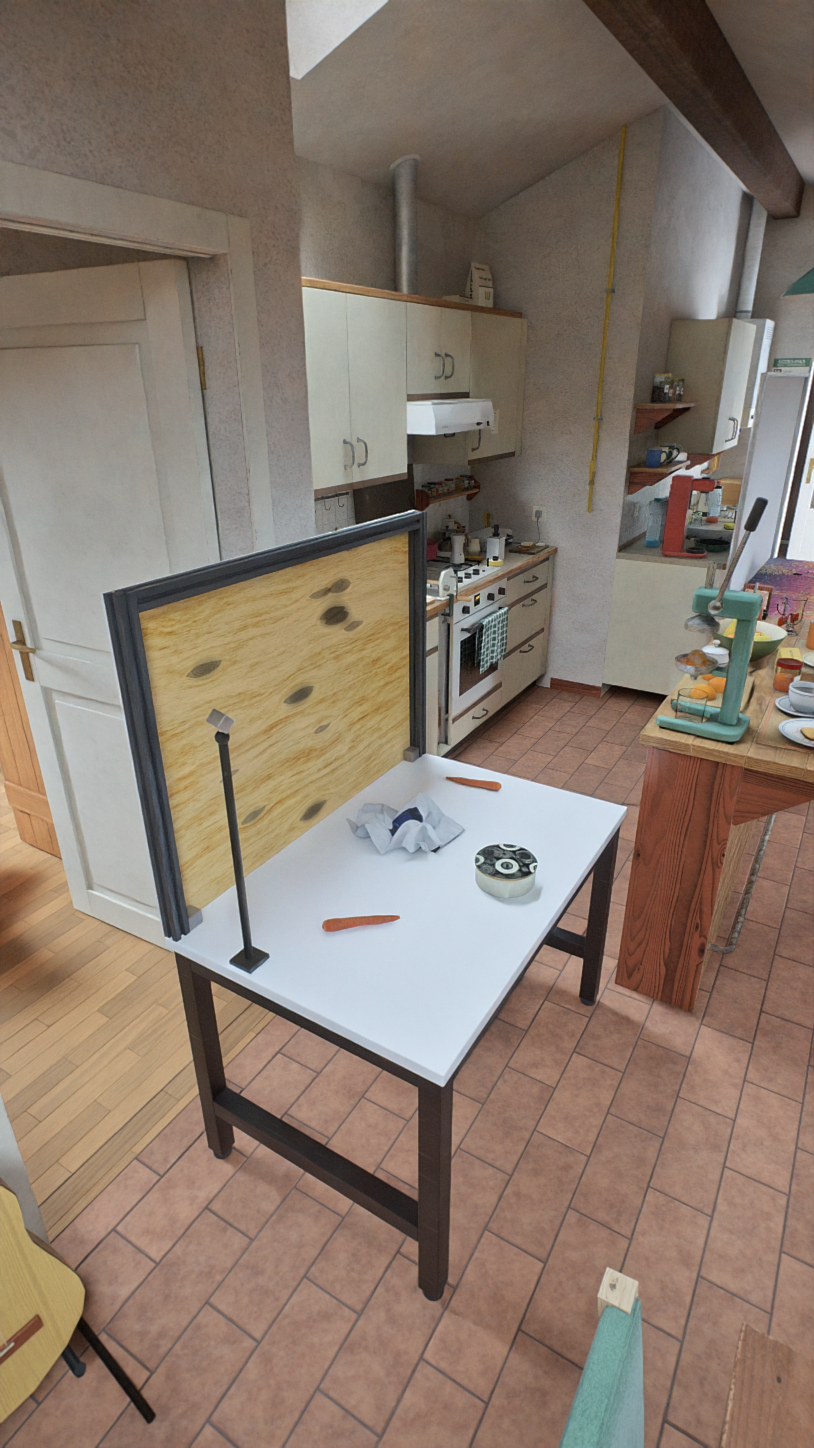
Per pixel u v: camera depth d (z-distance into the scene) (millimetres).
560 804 2146
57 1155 1947
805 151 4288
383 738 2269
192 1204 1828
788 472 4478
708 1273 1679
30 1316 1368
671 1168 1903
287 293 1755
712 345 4226
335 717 2027
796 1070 2168
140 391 1778
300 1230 1771
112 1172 1904
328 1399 1477
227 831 1751
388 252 3479
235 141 1540
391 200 3418
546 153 3562
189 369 1692
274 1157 1937
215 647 1590
